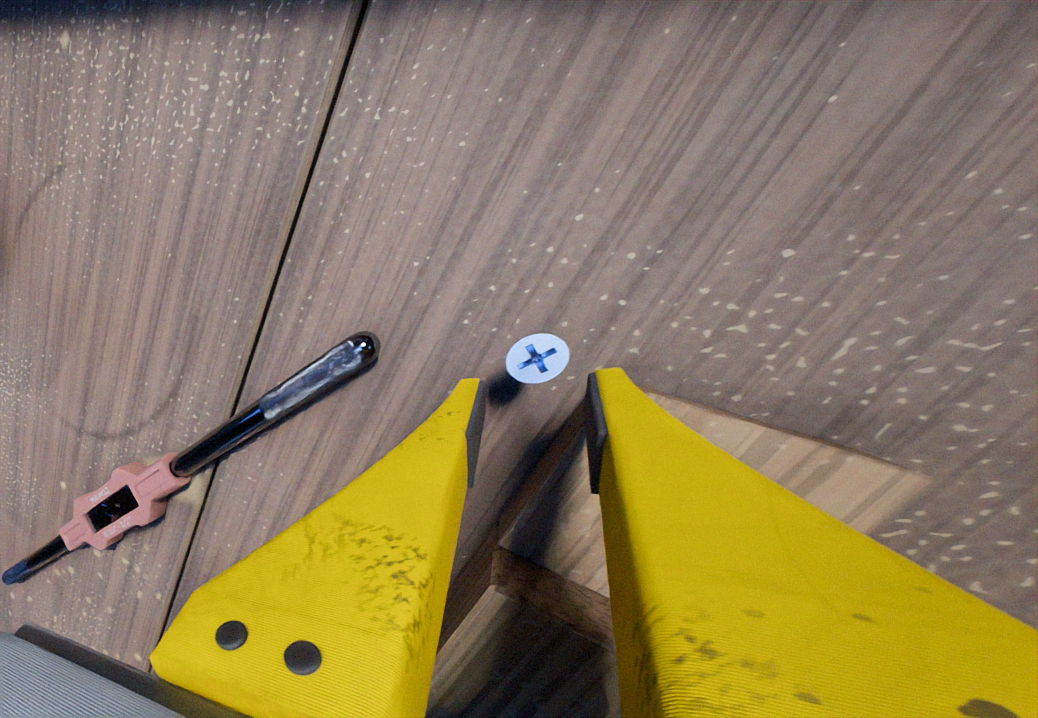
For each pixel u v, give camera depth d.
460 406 0.093
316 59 0.131
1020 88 0.074
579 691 0.094
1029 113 0.074
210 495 0.195
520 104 0.109
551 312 0.115
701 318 0.100
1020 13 0.072
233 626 0.059
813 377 0.093
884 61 0.080
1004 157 0.076
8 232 0.229
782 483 0.085
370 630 0.053
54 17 0.180
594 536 0.104
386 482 0.077
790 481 0.084
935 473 0.088
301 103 0.136
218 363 0.176
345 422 0.153
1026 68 0.073
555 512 0.107
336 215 0.138
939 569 0.090
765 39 0.087
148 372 0.198
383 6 0.119
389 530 0.067
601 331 0.110
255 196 0.151
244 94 0.145
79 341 0.219
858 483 0.080
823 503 0.083
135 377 0.203
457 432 0.085
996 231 0.078
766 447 0.085
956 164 0.079
